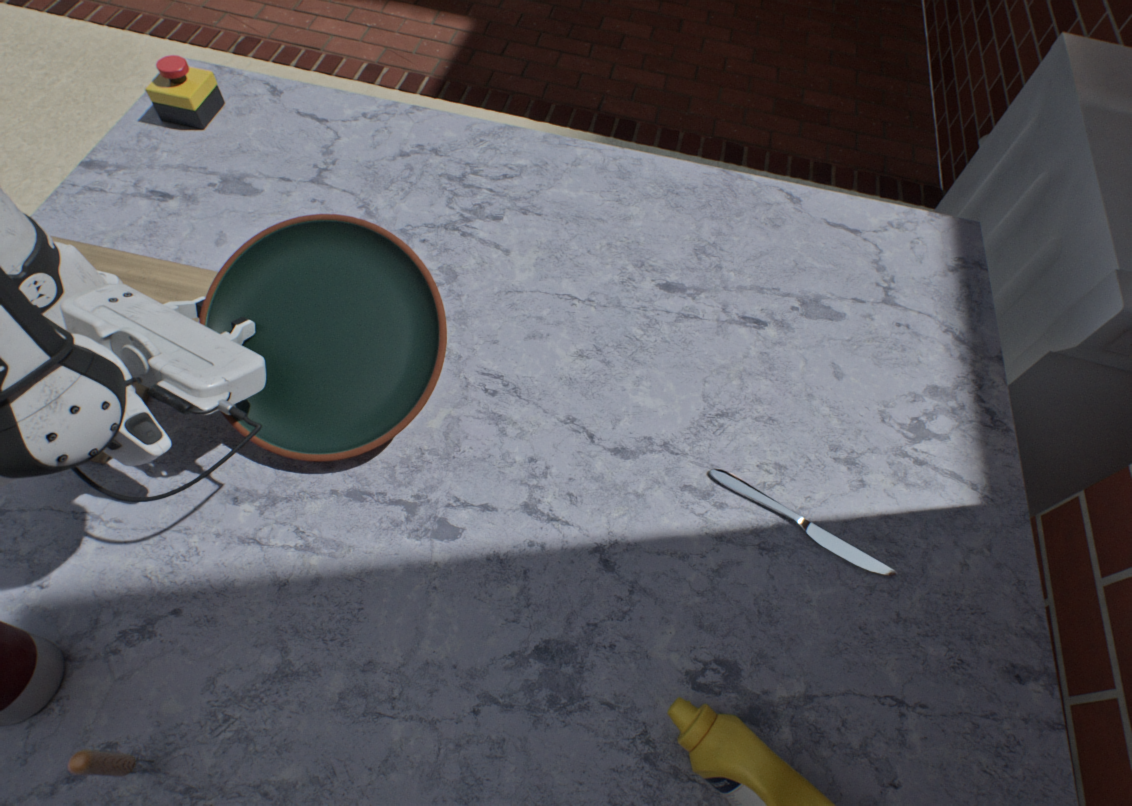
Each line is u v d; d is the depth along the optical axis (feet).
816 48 9.364
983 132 7.286
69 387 1.439
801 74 8.993
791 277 3.046
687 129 8.167
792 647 2.186
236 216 2.948
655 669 2.114
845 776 2.002
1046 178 3.506
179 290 2.676
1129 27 5.249
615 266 2.988
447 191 3.143
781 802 1.691
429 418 2.509
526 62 8.602
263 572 2.165
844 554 2.353
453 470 2.407
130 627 2.046
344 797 1.867
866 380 2.778
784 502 2.455
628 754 1.983
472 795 1.895
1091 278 2.917
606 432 2.543
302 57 7.570
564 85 8.424
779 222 3.229
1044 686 2.191
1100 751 2.186
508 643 2.116
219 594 2.118
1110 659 2.232
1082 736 2.271
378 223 3.000
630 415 2.591
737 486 2.444
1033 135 3.757
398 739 1.952
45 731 1.887
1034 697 2.170
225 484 2.307
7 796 1.803
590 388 2.640
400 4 9.038
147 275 2.701
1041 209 3.456
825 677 2.146
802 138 8.282
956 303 3.051
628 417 2.586
